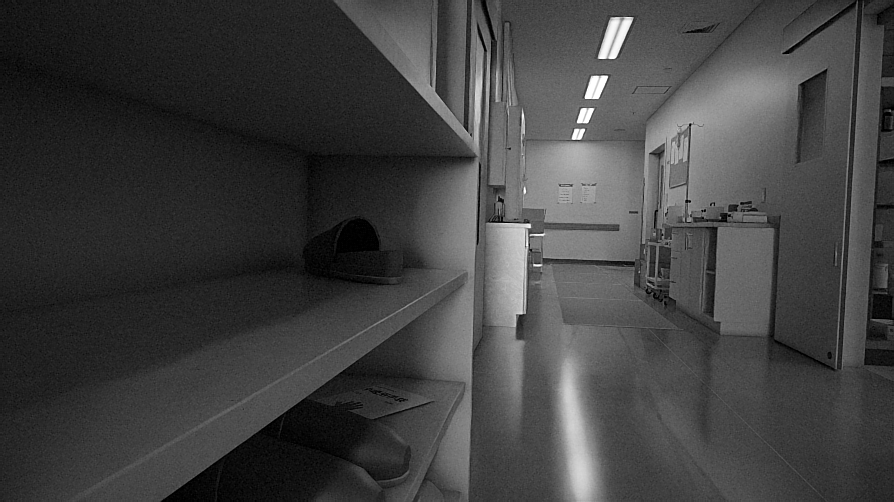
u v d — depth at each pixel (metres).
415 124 0.728
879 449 2.144
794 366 3.449
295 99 0.597
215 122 0.756
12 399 0.258
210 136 0.781
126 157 0.626
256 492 0.515
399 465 0.637
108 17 0.365
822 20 3.607
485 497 1.678
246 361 0.339
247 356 0.352
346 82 0.518
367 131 0.795
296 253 1.067
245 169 0.875
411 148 0.962
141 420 0.237
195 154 0.749
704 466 1.944
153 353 0.352
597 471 1.879
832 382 3.100
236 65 0.471
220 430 0.248
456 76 3.187
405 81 0.508
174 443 0.217
